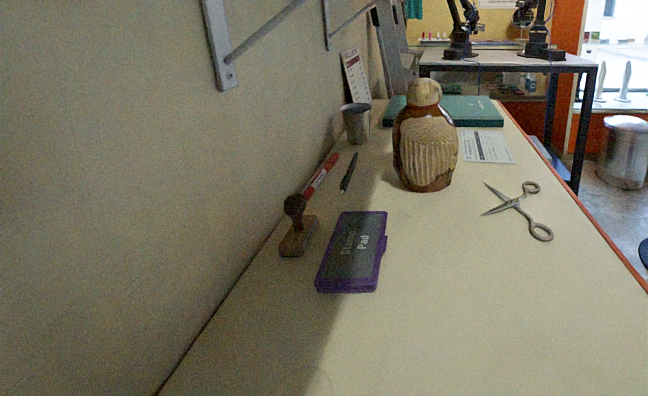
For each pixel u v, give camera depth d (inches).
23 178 5.62
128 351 7.59
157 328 8.41
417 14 68.99
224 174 11.18
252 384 8.43
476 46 74.98
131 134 7.67
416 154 16.17
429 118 16.37
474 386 8.35
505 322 10.07
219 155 10.91
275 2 14.92
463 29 60.75
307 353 9.19
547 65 53.78
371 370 8.74
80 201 6.54
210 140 10.46
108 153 7.12
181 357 9.23
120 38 7.39
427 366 8.83
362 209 15.93
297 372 8.71
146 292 8.08
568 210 15.73
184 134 9.34
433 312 10.42
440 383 8.43
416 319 10.19
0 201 5.32
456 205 16.20
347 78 26.51
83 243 6.60
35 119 5.79
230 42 11.10
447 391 8.25
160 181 8.50
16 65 5.52
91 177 6.76
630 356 9.05
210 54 10.46
